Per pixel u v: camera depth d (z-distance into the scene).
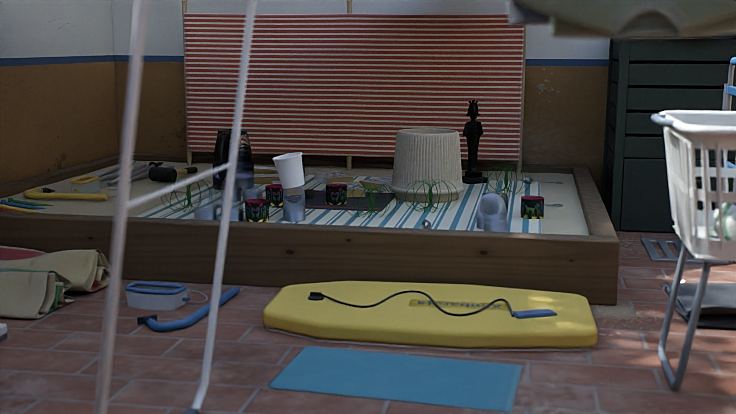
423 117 4.015
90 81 4.173
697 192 1.824
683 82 3.467
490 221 2.811
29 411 1.836
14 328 2.358
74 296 2.651
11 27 3.538
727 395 1.939
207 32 4.122
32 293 2.482
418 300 2.443
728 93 3.222
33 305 2.455
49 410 1.841
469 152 3.729
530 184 3.709
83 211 3.099
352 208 3.156
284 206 3.012
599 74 4.021
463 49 3.940
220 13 4.272
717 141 1.768
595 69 4.020
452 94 3.975
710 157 3.497
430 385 1.971
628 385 1.989
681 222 1.995
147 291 2.512
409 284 2.604
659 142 3.520
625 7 1.238
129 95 1.246
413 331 2.209
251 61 4.110
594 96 4.041
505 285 2.627
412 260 2.662
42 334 2.311
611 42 3.944
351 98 4.057
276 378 2.010
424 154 3.230
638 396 1.928
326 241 2.698
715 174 2.140
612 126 3.814
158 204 3.244
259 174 3.751
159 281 2.818
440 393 1.927
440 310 2.352
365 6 4.148
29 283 2.496
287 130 4.134
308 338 2.282
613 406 1.874
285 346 2.226
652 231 3.571
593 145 4.078
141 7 1.222
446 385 1.972
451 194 3.061
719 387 1.983
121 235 1.287
